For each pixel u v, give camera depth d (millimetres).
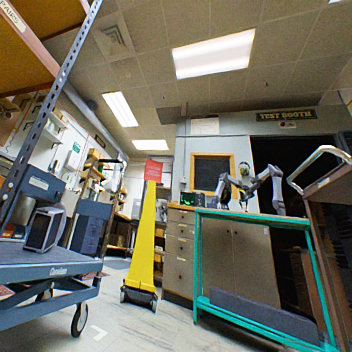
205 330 1351
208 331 1347
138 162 5817
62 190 2638
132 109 3915
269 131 2592
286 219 1383
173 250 1970
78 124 3849
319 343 1088
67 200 2812
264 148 3378
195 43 2380
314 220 859
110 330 1021
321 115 2425
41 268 642
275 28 2043
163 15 2179
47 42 2890
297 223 1344
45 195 2359
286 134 2494
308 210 870
